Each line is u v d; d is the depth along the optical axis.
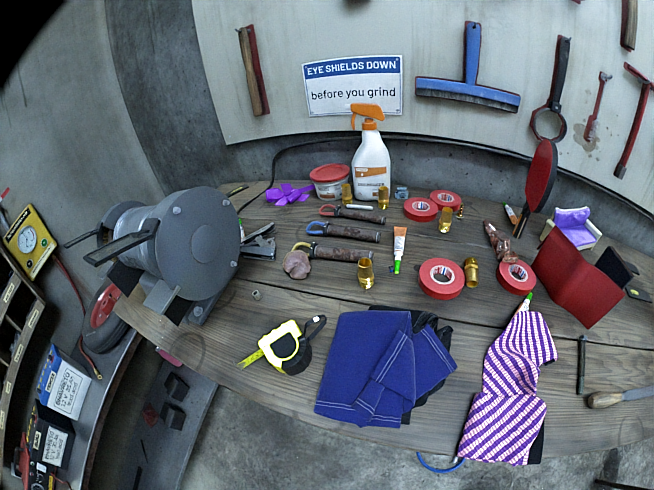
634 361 0.268
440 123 0.483
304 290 0.446
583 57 0.190
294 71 0.439
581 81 0.242
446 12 0.251
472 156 0.541
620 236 0.492
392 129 0.531
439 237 0.518
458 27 0.275
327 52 0.389
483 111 0.421
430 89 0.410
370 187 0.583
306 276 0.461
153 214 0.239
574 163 0.411
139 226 0.270
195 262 0.301
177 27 0.273
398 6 0.265
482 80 0.361
